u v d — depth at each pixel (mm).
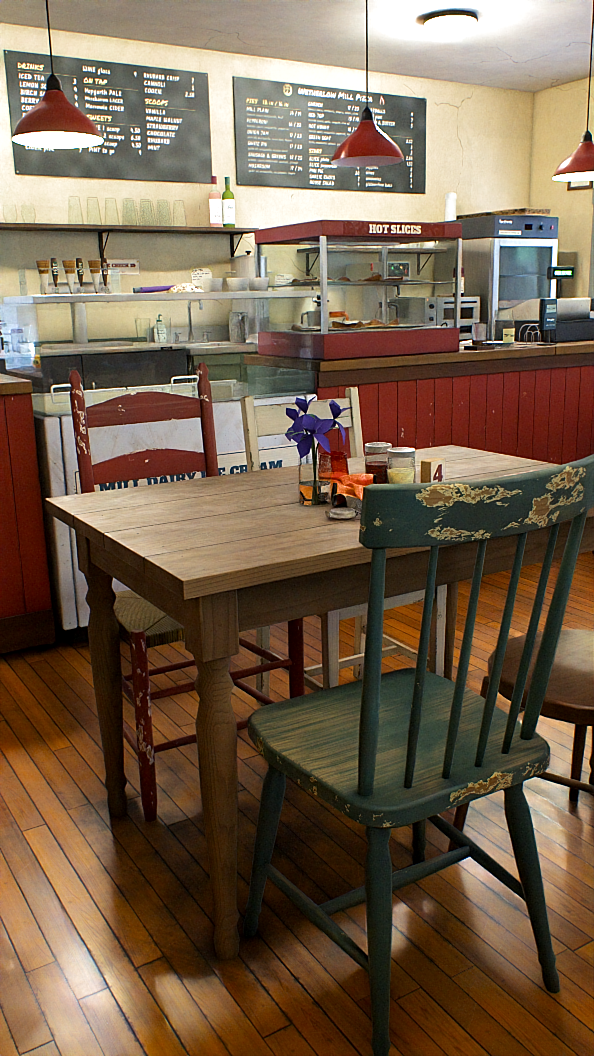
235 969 1611
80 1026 1492
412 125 6211
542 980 1569
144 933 1708
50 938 1701
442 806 1330
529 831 1493
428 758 1430
